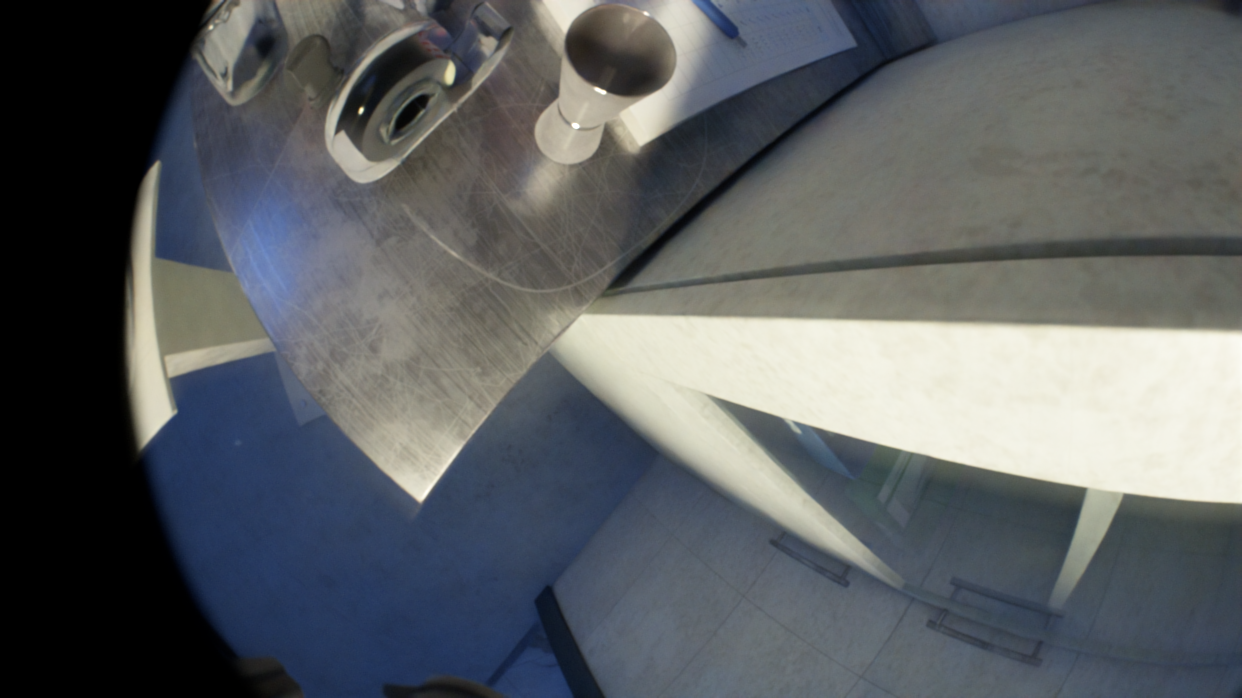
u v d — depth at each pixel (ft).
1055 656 0.893
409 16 0.367
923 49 1.198
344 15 0.262
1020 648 1.044
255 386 1.299
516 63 0.530
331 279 0.364
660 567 2.695
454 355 0.511
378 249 0.419
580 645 2.333
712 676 1.739
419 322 0.472
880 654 1.432
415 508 2.340
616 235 0.685
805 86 0.987
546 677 2.854
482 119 0.510
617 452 3.638
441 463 0.487
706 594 2.295
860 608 1.712
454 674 2.153
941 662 1.226
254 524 0.970
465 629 2.409
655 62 0.459
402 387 0.451
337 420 0.367
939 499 1.756
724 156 0.827
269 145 0.229
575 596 2.840
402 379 0.452
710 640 1.973
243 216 0.212
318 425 1.784
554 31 0.564
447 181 0.487
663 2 0.655
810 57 0.936
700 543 2.703
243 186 0.200
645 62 0.468
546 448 3.195
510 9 0.497
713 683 1.693
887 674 1.319
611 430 3.604
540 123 0.555
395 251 0.440
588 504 3.425
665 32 0.423
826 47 0.981
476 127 0.506
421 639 2.043
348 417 0.382
